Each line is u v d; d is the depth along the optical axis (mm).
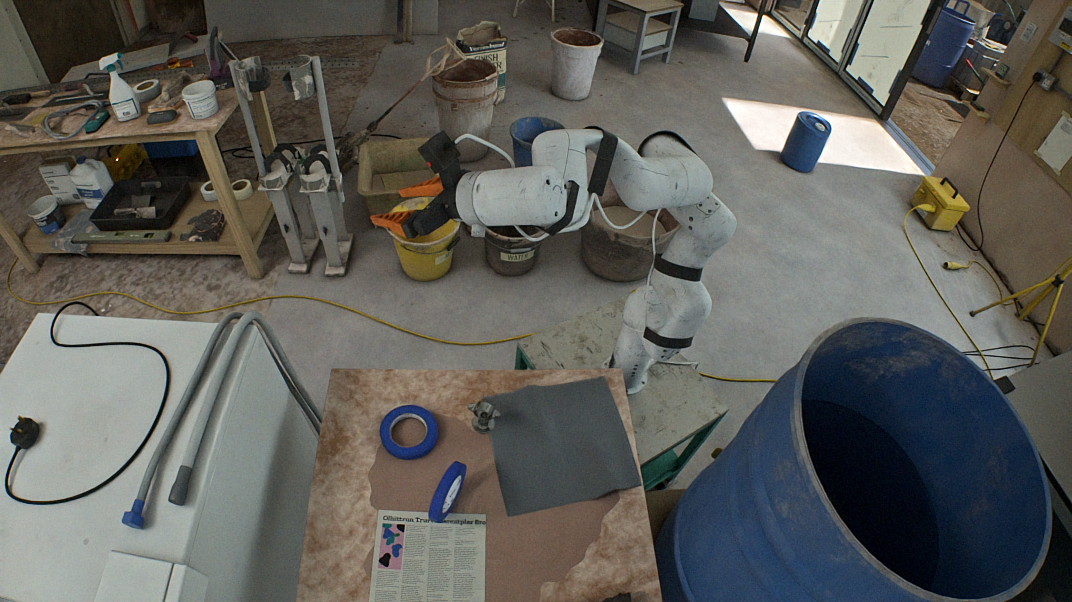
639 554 917
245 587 845
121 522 671
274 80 3631
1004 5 6600
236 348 918
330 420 1070
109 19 3942
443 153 669
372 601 829
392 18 4203
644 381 1333
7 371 821
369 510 946
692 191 794
